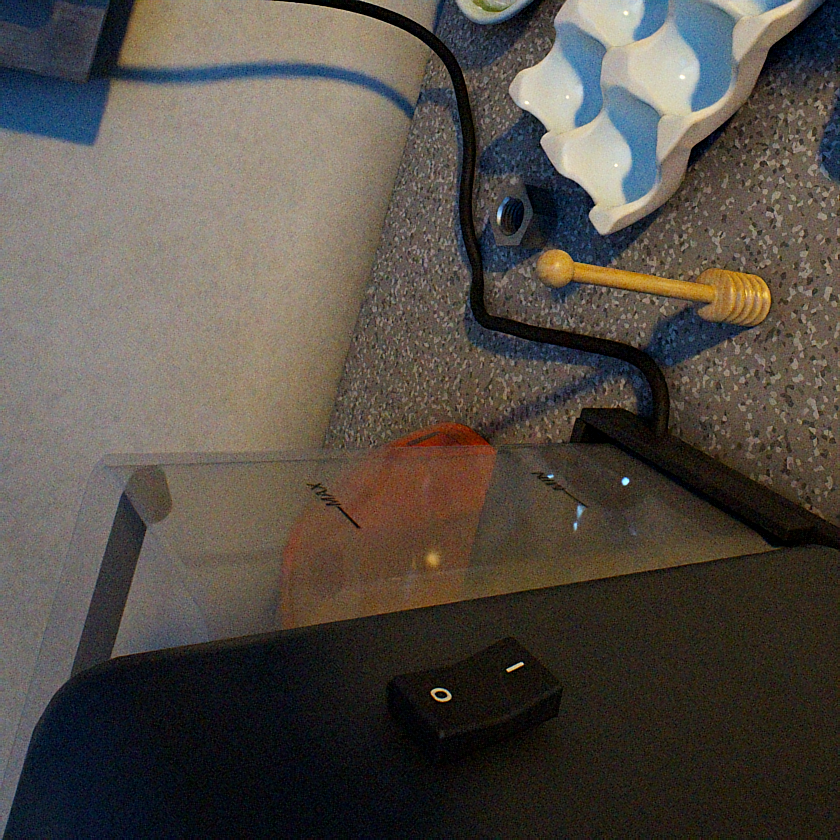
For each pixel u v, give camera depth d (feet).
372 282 1.853
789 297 1.158
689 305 1.268
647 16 1.420
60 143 1.513
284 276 1.804
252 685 0.505
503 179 1.622
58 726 0.463
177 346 1.688
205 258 1.697
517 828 0.452
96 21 1.376
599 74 1.470
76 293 1.563
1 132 1.456
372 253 1.924
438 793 0.462
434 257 1.720
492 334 1.553
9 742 1.600
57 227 1.529
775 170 1.214
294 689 0.511
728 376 1.197
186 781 0.427
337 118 1.827
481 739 0.496
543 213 1.480
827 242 1.136
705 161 1.303
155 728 0.455
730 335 1.209
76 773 0.437
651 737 0.554
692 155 1.322
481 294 1.580
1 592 1.556
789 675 0.672
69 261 1.548
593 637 0.651
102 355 1.605
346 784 0.451
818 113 1.186
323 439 1.914
